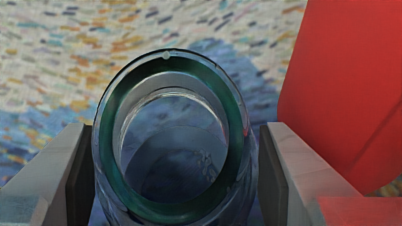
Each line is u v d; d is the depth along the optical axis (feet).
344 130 0.466
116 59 0.707
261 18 0.700
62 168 0.434
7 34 0.734
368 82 0.391
